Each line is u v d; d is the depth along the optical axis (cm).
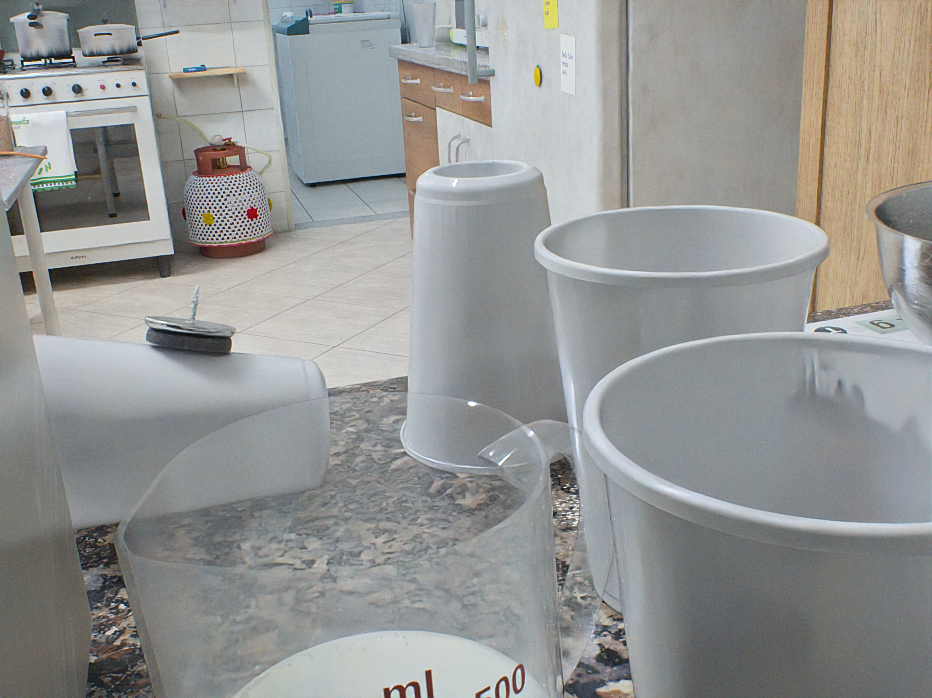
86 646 33.0
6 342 27.4
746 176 194.0
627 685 33.4
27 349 30.5
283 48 613.7
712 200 193.6
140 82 407.1
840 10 148.5
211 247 463.3
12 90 395.5
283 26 602.4
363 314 372.1
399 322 360.7
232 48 474.4
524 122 219.6
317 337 350.6
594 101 182.2
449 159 327.2
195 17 466.0
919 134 136.5
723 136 190.1
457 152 317.6
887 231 47.6
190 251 480.5
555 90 199.3
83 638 32.7
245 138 488.5
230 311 385.5
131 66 404.9
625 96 183.7
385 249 461.7
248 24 473.1
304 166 610.6
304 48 589.7
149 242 428.6
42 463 30.1
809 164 159.9
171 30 464.9
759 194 196.0
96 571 42.1
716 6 181.8
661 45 181.3
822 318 66.2
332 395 58.8
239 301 397.4
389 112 614.2
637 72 181.6
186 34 467.2
